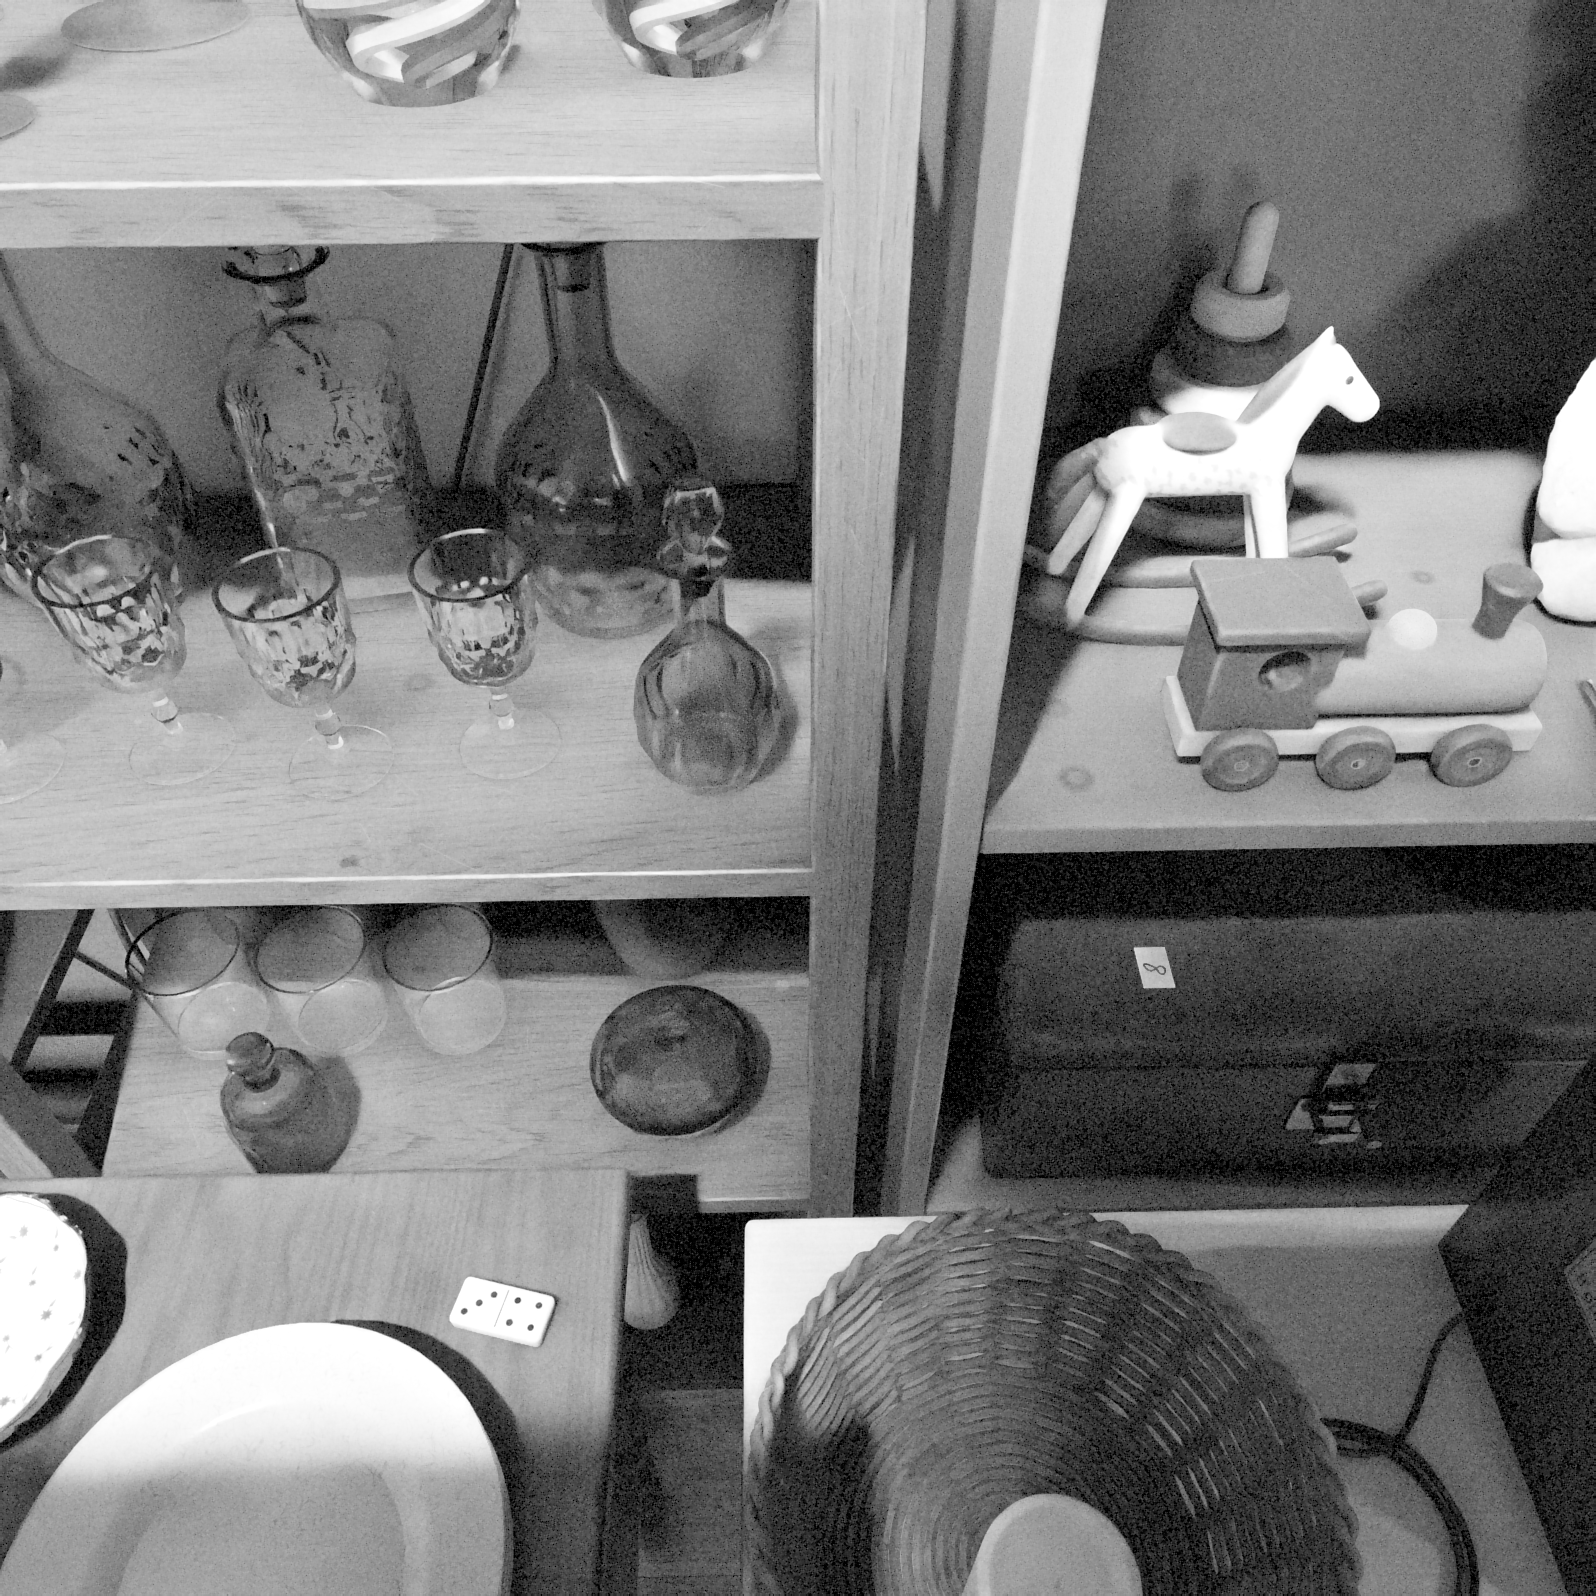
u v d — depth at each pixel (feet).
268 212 1.270
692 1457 3.874
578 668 2.351
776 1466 1.914
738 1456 3.876
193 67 1.471
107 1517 1.826
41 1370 2.050
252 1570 1.807
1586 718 2.062
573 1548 1.902
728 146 1.305
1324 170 2.309
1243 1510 2.041
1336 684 1.847
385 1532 1.839
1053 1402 2.273
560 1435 2.009
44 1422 2.024
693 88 1.420
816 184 1.262
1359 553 2.364
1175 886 2.709
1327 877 2.725
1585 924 2.637
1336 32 2.147
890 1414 2.255
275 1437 1.927
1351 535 2.213
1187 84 2.200
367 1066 3.065
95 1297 2.159
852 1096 2.521
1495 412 2.669
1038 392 1.375
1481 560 2.348
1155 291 2.466
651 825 2.087
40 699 2.298
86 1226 2.244
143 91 1.419
